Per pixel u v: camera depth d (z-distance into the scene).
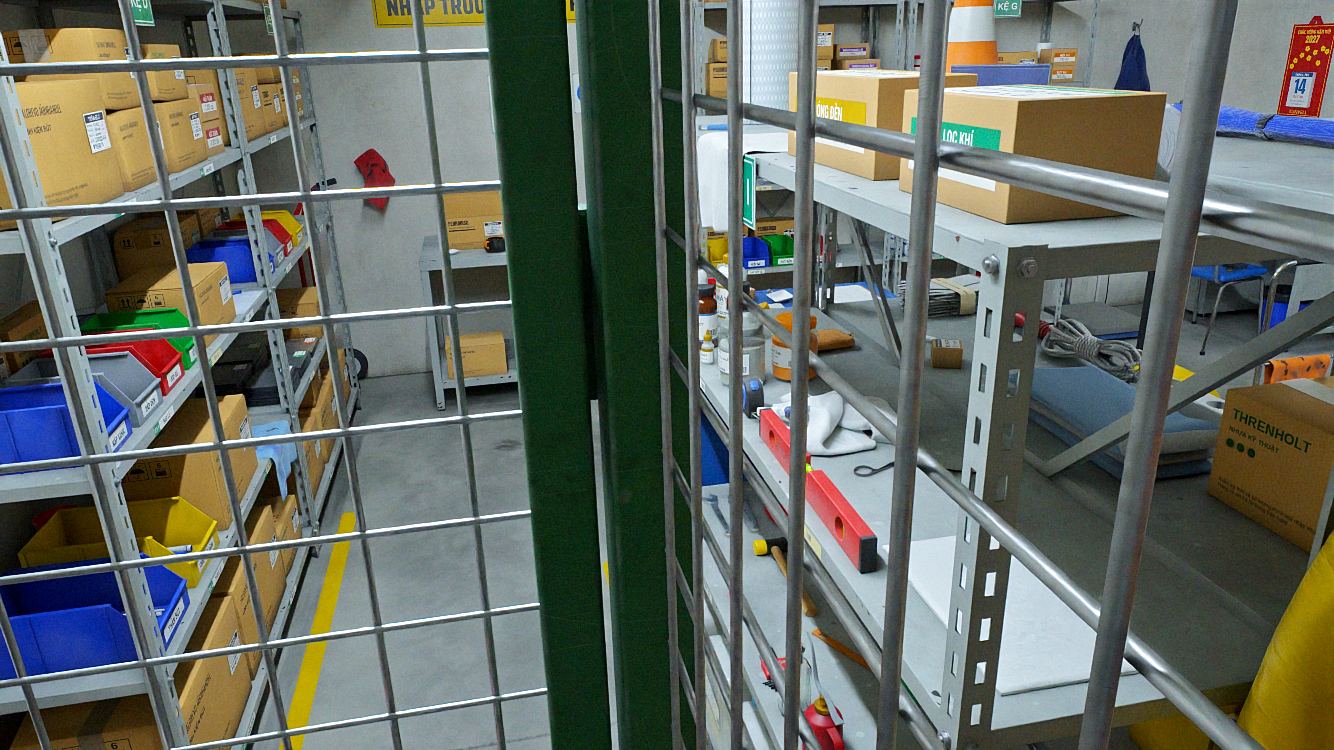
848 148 1.143
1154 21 5.401
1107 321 5.344
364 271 4.936
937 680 0.962
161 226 3.011
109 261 2.860
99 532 2.238
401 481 3.876
